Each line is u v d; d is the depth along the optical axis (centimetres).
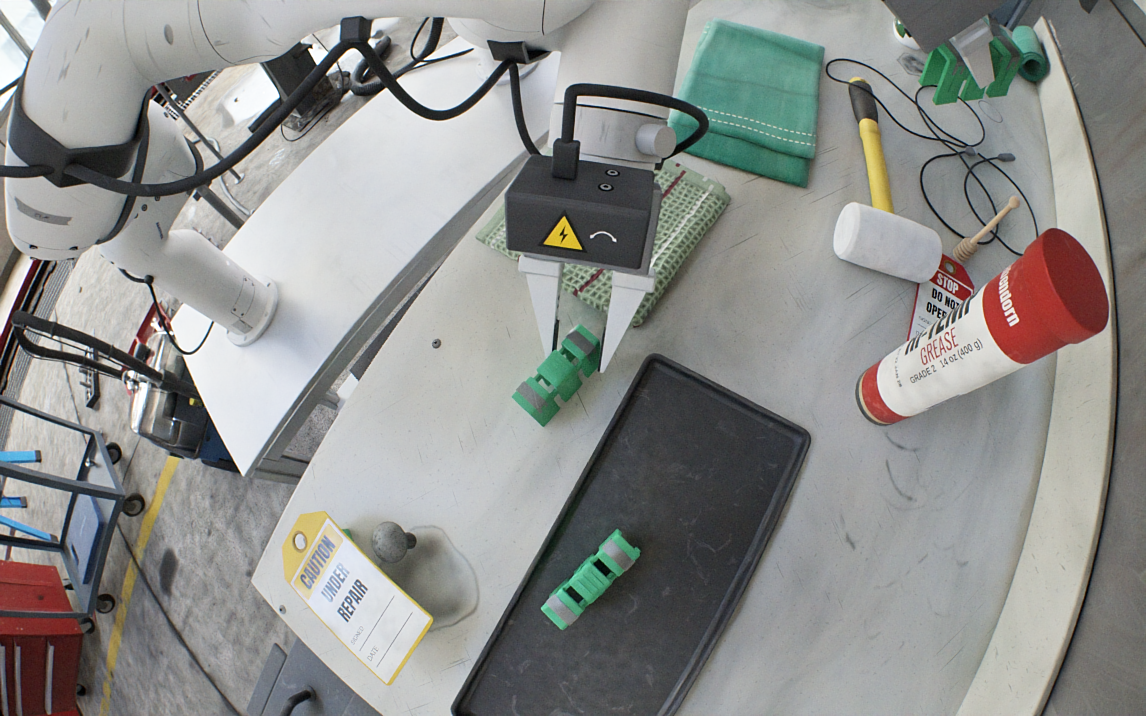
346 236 60.3
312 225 61.3
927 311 39.0
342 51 13.2
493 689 27.5
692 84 46.9
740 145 44.5
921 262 36.1
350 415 35.0
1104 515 23.6
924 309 39.1
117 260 28.1
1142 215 28.1
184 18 9.8
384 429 34.7
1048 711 17.8
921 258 35.9
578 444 34.8
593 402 35.9
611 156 24.3
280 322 55.2
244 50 13.4
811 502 33.3
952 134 49.3
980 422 35.5
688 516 32.6
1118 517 21.8
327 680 43.5
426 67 74.9
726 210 42.6
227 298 46.8
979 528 32.0
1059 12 52.1
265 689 41.2
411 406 35.4
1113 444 25.8
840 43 55.2
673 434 34.8
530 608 29.9
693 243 39.5
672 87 24.7
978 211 44.5
